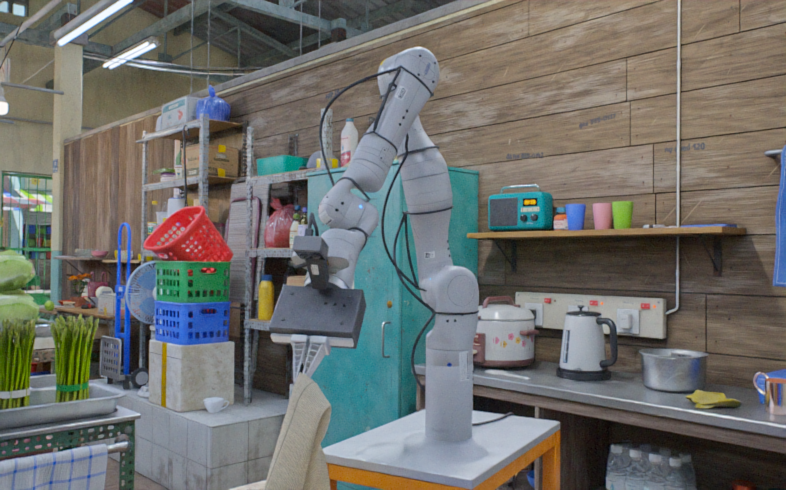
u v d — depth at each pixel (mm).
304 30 9890
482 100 2975
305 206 3888
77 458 1661
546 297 2685
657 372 2095
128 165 5667
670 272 2362
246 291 3900
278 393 4044
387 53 3419
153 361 3790
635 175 2462
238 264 3994
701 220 2290
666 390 2083
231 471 3351
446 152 3122
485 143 2960
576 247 2629
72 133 6860
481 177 2972
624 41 2502
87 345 1870
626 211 2340
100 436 4261
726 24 2243
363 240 1164
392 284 2677
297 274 3933
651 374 2113
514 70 2856
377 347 2732
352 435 2831
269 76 4203
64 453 1644
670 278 2362
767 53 2152
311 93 3869
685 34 2340
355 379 2825
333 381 2928
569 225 2493
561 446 2284
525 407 2763
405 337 2670
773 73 2139
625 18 2501
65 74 6819
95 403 1790
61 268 6780
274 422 3522
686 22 2339
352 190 2862
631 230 2262
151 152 5356
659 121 2400
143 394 3928
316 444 954
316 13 9346
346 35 7482
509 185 2863
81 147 6451
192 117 4355
